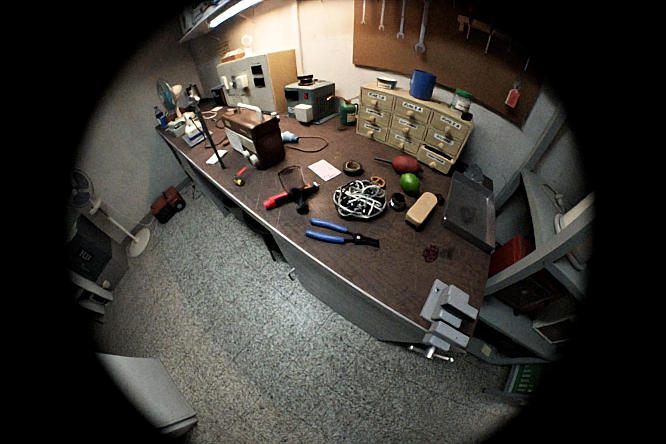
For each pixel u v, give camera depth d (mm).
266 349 948
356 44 485
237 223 1501
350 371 877
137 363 541
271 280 1218
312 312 1097
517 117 324
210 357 872
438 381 776
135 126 952
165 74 907
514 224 575
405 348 938
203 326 992
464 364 809
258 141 452
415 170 478
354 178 510
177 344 880
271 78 659
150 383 507
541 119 261
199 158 623
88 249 694
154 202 1423
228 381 794
